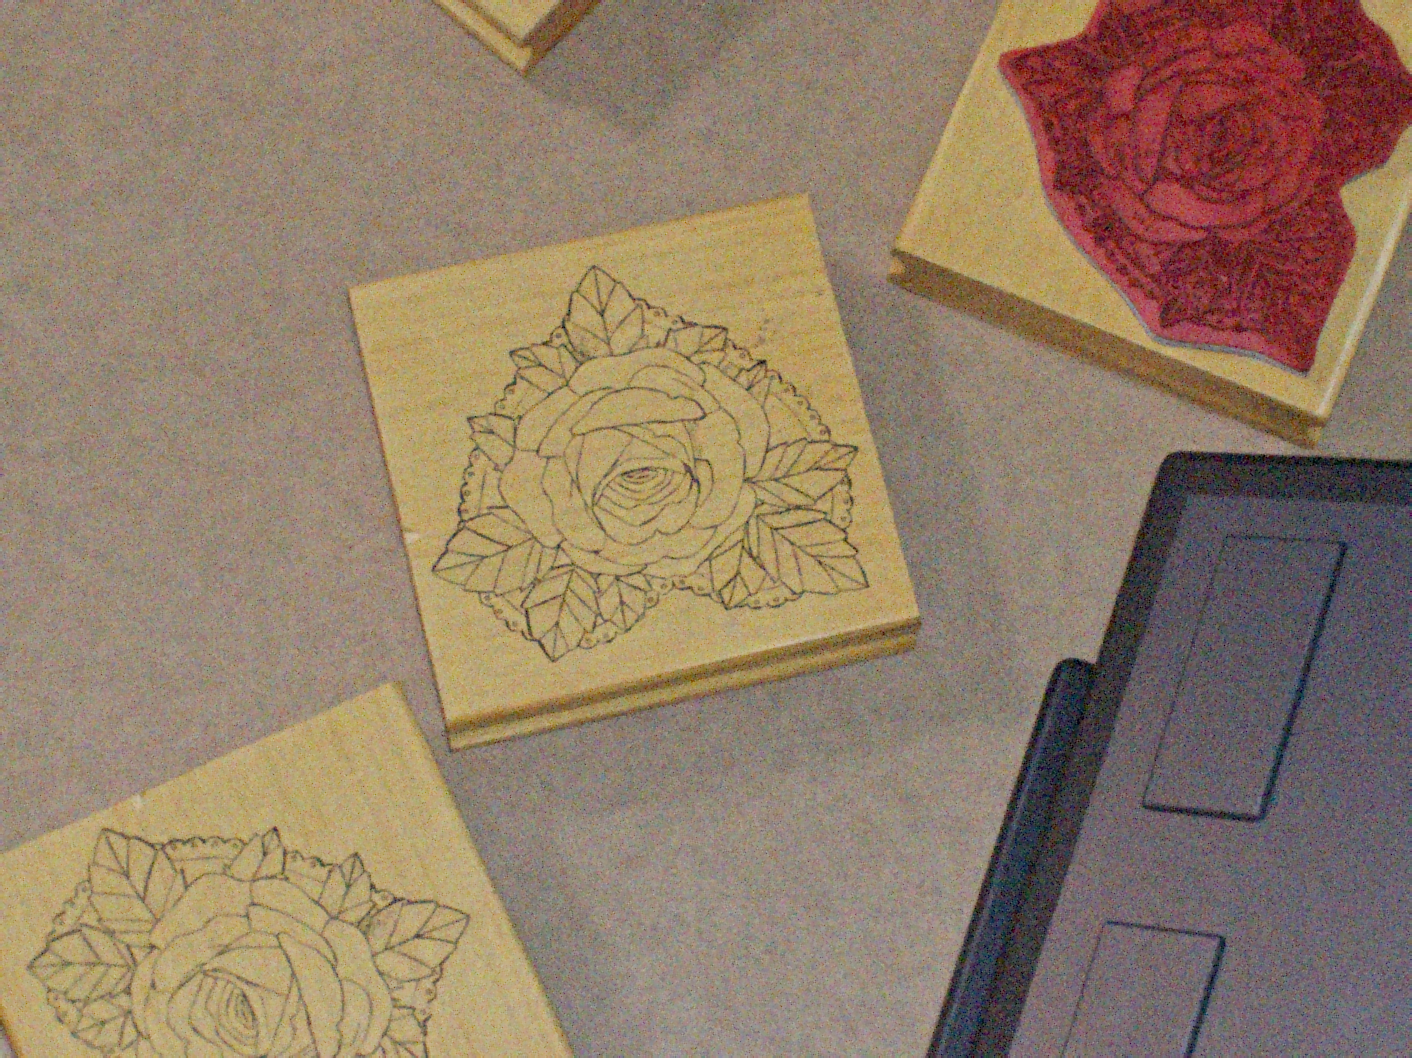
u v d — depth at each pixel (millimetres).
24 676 781
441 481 770
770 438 775
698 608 764
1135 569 763
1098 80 803
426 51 827
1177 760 734
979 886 773
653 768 779
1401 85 804
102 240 811
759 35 831
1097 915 730
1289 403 787
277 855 745
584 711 771
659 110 825
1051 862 742
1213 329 787
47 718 779
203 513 793
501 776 778
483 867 746
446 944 741
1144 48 805
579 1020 762
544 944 767
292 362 804
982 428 804
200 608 787
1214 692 736
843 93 827
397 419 774
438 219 815
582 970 766
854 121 825
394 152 820
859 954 768
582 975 765
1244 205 796
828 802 778
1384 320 814
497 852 773
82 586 787
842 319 811
